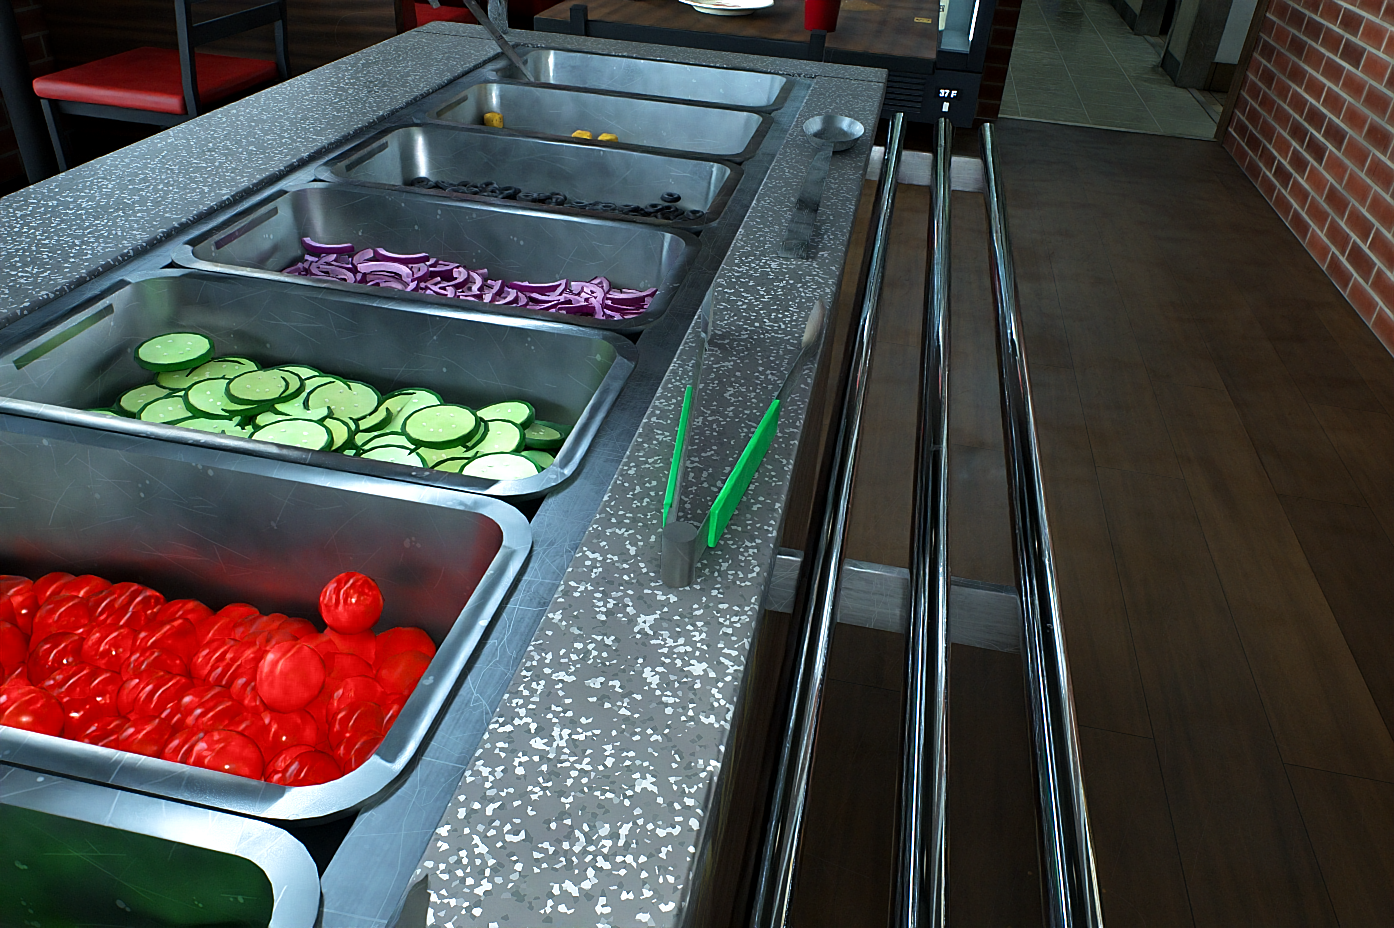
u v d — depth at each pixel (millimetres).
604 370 597
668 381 552
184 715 415
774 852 368
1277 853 1356
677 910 293
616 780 329
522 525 440
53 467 480
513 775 328
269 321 628
